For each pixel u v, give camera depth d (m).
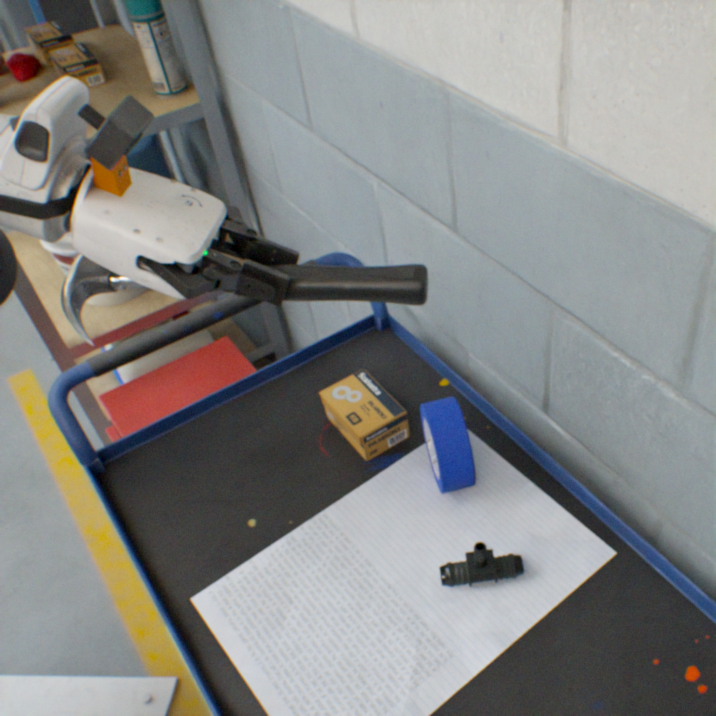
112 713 1.609
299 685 0.820
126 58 1.676
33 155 0.573
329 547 0.942
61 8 3.278
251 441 1.074
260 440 1.074
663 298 0.755
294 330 1.928
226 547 0.950
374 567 0.919
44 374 2.396
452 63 0.858
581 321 0.893
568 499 0.975
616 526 0.932
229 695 0.817
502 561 0.881
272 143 1.438
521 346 1.029
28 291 1.493
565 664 0.822
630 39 0.639
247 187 1.691
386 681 0.819
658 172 0.683
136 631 1.754
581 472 1.056
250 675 0.831
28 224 0.606
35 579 1.867
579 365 0.934
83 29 3.371
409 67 0.939
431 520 0.963
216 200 0.674
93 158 0.586
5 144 0.583
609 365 0.883
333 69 1.098
